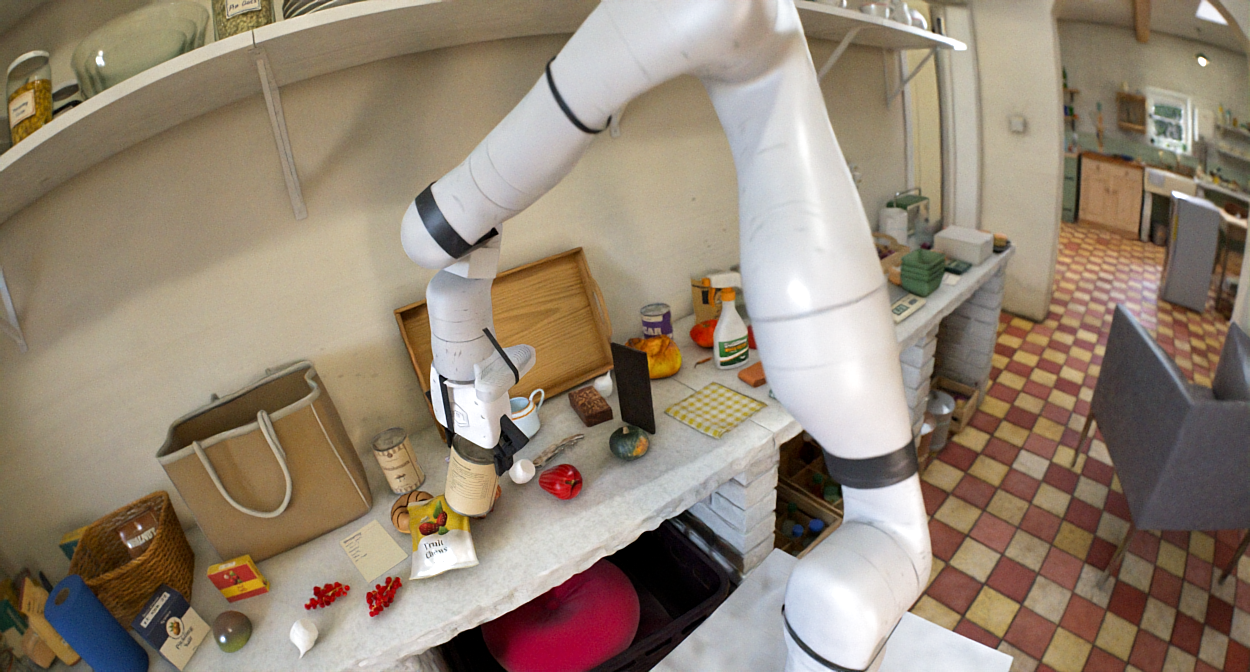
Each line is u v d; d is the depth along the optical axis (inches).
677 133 49.64
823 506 56.54
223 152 28.09
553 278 46.16
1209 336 69.68
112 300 25.40
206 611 24.35
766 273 11.09
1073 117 157.02
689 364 47.26
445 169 38.49
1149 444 33.16
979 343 72.56
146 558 21.45
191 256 28.82
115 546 25.32
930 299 51.49
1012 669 35.19
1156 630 27.83
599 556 29.64
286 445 28.61
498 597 26.13
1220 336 67.51
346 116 32.71
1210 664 17.94
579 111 12.00
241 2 17.91
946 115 100.01
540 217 44.45
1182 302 85.43
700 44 9.47
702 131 51.27
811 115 11.14
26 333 20.36
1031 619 39.41
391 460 34.11
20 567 20.29
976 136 95.41
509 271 42.55
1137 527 32.50
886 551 12.15
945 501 60.62
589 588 38.63
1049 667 33.06
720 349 44.34
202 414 30.36
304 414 29.27
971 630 41.83
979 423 73.16
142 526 24.89
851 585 11.50
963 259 59.66
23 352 20.29
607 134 45.46
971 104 92.83
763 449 35.66
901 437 11.46
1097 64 134.81
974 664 17.39
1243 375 27.42
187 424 29.73
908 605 11.80
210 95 22.77
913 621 21.02
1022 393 76.83
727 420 37.92
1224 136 84.93
